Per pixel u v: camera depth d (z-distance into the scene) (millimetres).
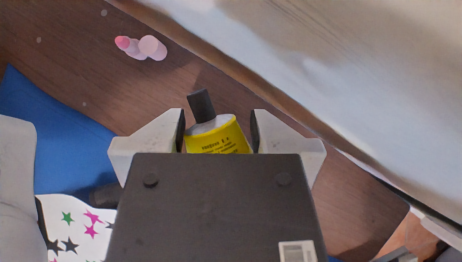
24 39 306
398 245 1247
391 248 1248
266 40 174
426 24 58
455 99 78
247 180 93
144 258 69
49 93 321
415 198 453
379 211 367
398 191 515
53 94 322
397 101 120
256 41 192
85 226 352
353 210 364
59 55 313
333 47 115
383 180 583
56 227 352
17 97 319
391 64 91
